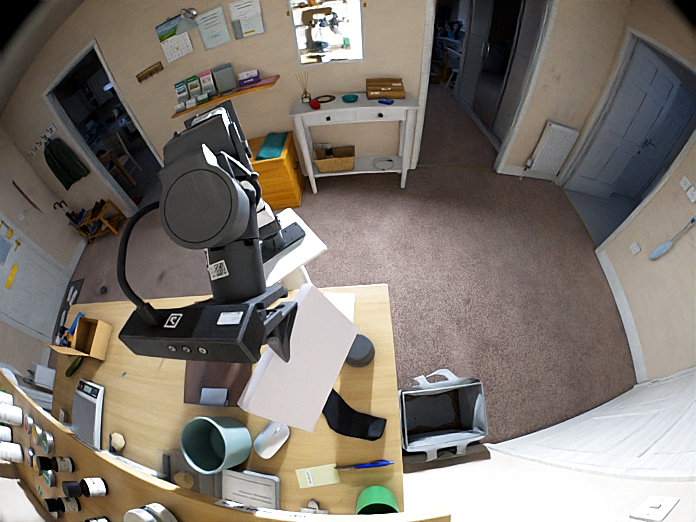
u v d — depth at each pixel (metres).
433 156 2.319
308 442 0.507
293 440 0.509
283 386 0.299
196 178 0.127
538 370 1.322
